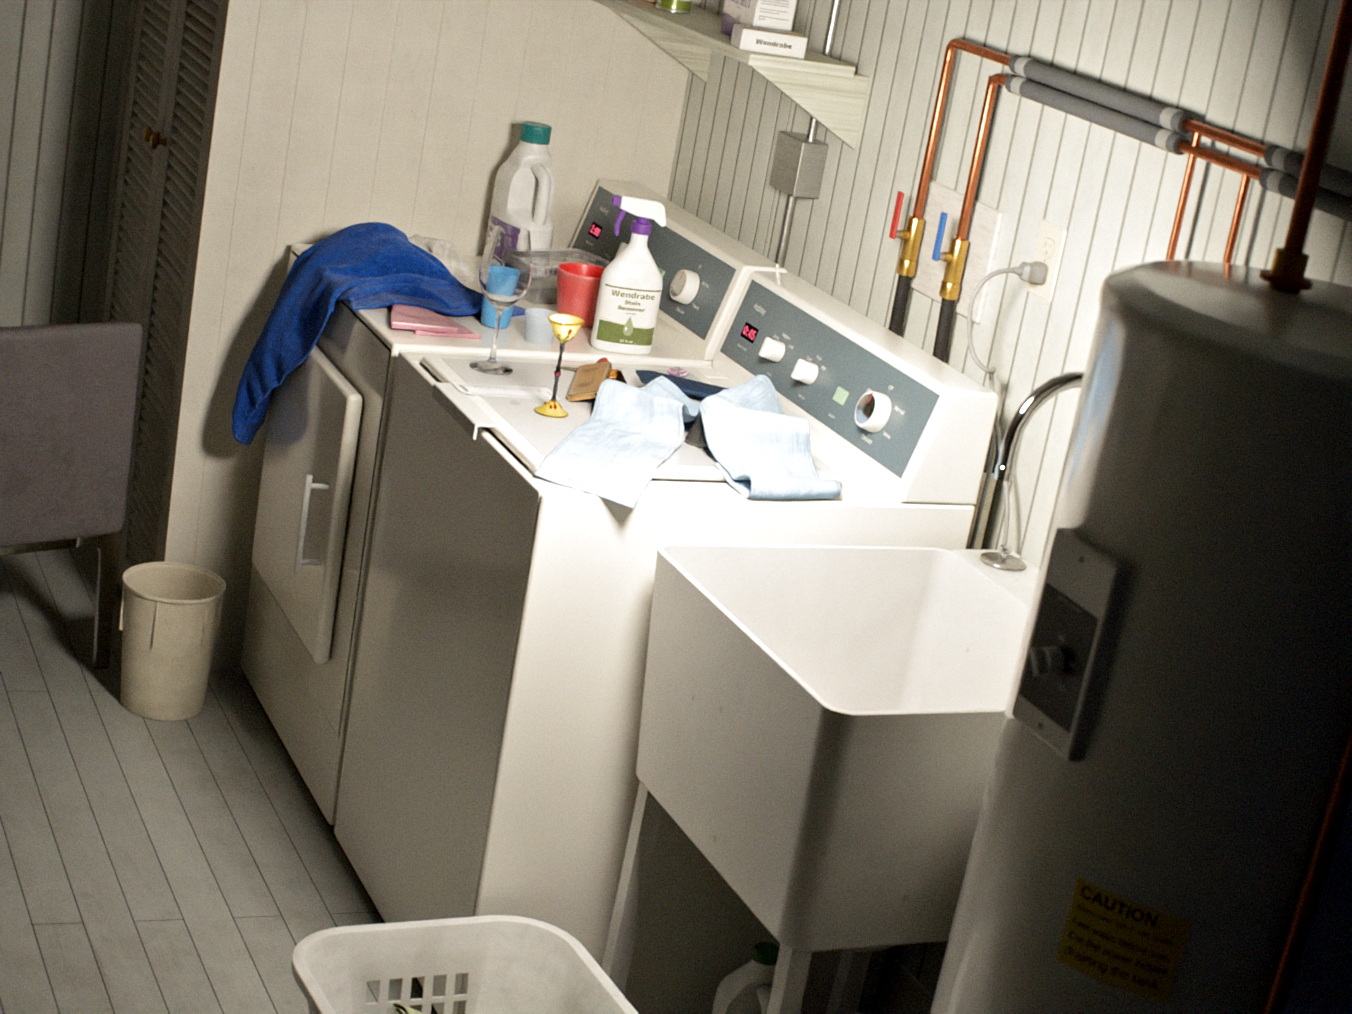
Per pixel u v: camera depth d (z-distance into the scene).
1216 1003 2.304
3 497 4.145
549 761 3.208
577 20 4.338
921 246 3.638
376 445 3.724
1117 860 2.306
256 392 4.125
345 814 3.842
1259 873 2.255
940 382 3.294
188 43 4.439
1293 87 2.826
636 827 3.208
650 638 3.114
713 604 2.922
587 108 4.412
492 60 4.299
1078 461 2.351
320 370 3.922
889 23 3.760
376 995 3.480
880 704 3.336
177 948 3.503
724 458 3.267
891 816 2.730
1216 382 2.161
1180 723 2.240
